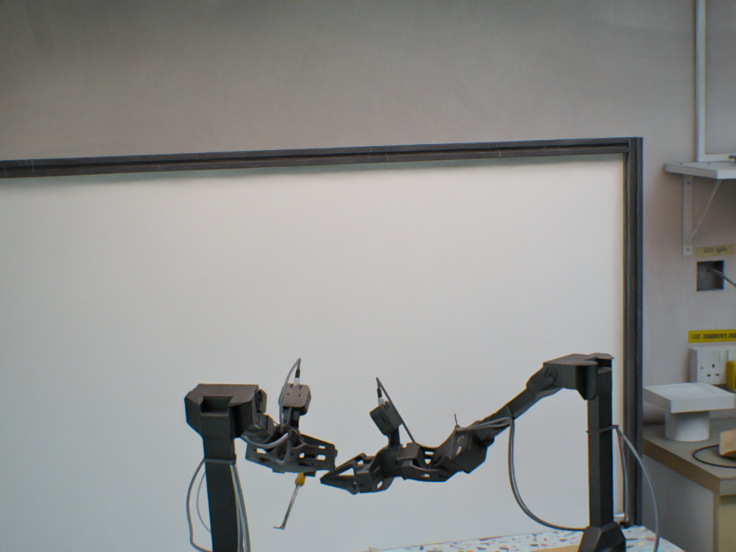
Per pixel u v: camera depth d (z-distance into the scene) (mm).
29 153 3422
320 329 3084
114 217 2950
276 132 3548
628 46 3726
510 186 3155
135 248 2968
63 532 2994
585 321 3234
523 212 3169
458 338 3163
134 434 3009
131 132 3470
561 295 3213
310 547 3131
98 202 2939
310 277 3066
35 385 2947
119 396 2992
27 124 3414
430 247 3125
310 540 3129
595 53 3708
